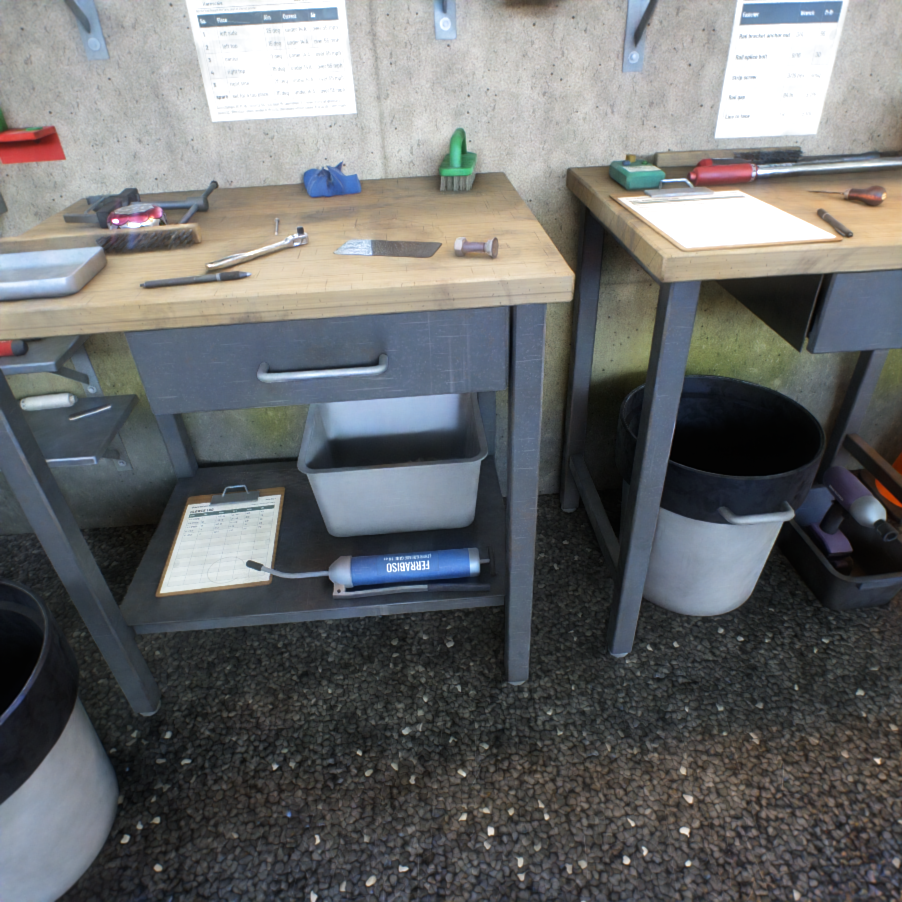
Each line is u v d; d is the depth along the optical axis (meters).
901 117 1.308
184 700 1.313
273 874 1.036
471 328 0.846
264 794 1.146
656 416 1.011
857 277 0.892
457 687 1.315
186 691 1.330
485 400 1.523
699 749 1.183
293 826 1.098
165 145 1.241
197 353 0.837
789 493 1.194
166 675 1.365
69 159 1.242
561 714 1.255
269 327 0.824
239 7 1.122
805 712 1.234
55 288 0.787
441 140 1.274
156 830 1.099
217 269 0.847
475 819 1.097
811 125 1.304
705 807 1.096
